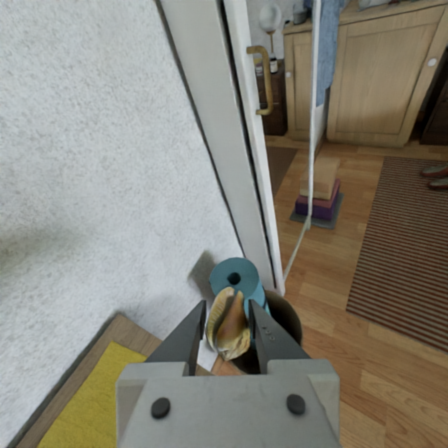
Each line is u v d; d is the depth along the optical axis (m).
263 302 0.662
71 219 0.360
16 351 0.339
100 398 0.364
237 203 0.719
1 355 0.326
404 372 0.880
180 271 0.633
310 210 1.274
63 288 0.373
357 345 0.962
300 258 1.279
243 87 0.433
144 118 0.432
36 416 0.387
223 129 0.530
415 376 0.867
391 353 0.922
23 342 0.344
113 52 0.361
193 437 0.067
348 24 1.291
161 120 0.467
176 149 0.521
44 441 0.347
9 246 0.304
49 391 0.395
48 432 0.352
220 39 0.391
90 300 0.419
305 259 1.268
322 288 1.145
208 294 0.799
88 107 0.347
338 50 1.389
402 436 0.784
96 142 0.367
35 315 0.348
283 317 0.993
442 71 1.518
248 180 0.618
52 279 0.356
